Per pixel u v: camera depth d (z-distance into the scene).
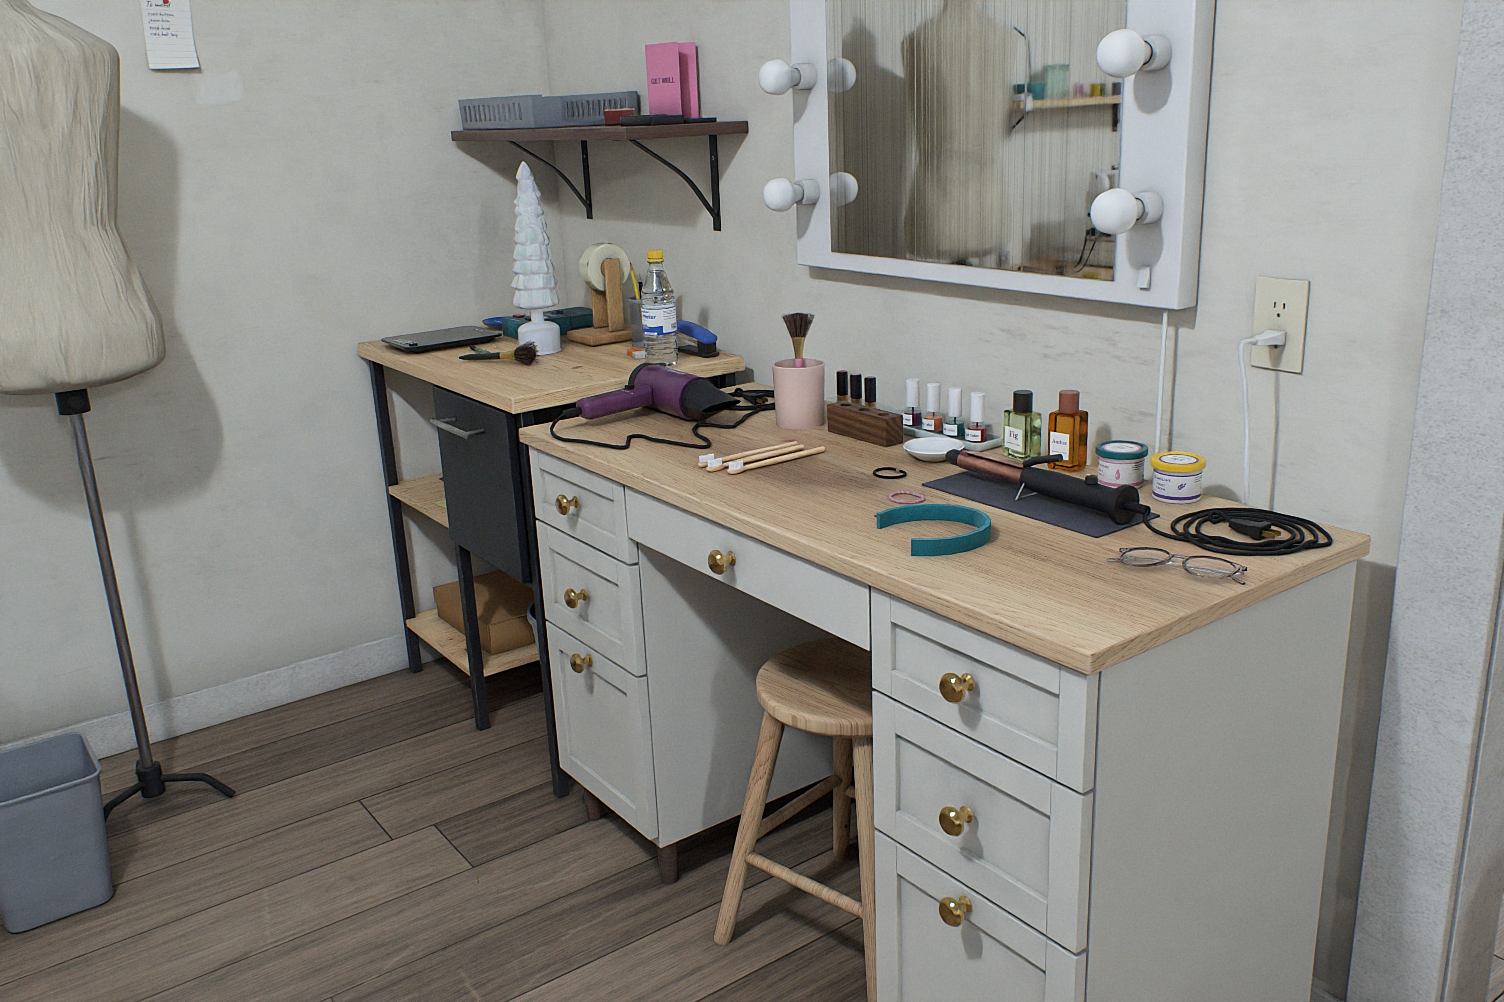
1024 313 1.912
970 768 1.389
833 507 1.656
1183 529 1.508
